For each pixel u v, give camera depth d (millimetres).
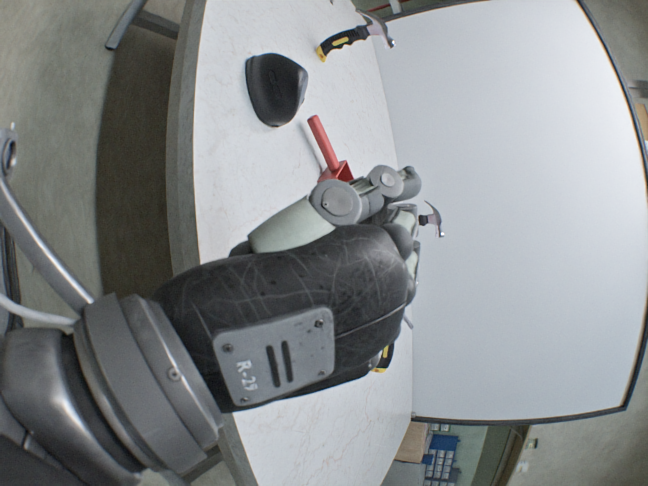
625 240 482
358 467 466
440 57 754
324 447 359
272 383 82
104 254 687
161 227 892
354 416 460
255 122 291
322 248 90
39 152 467
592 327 557
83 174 618
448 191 811
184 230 232
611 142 475
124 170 756
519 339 707
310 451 326
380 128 756
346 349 96
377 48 868
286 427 290
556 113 577
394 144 888
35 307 453
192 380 61
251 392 80
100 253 674
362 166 582
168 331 65
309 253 88
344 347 95
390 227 108
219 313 74
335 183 110
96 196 665
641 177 419
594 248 556
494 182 728
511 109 661
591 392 532
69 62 489
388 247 99
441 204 827
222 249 243
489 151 724
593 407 516
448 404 842
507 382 725
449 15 698
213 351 72
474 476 1268
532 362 678
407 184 126
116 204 732
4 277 276
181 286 75
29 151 434
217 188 242
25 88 367
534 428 1065
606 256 530
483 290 773
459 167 783
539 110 609
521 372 699
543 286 662
